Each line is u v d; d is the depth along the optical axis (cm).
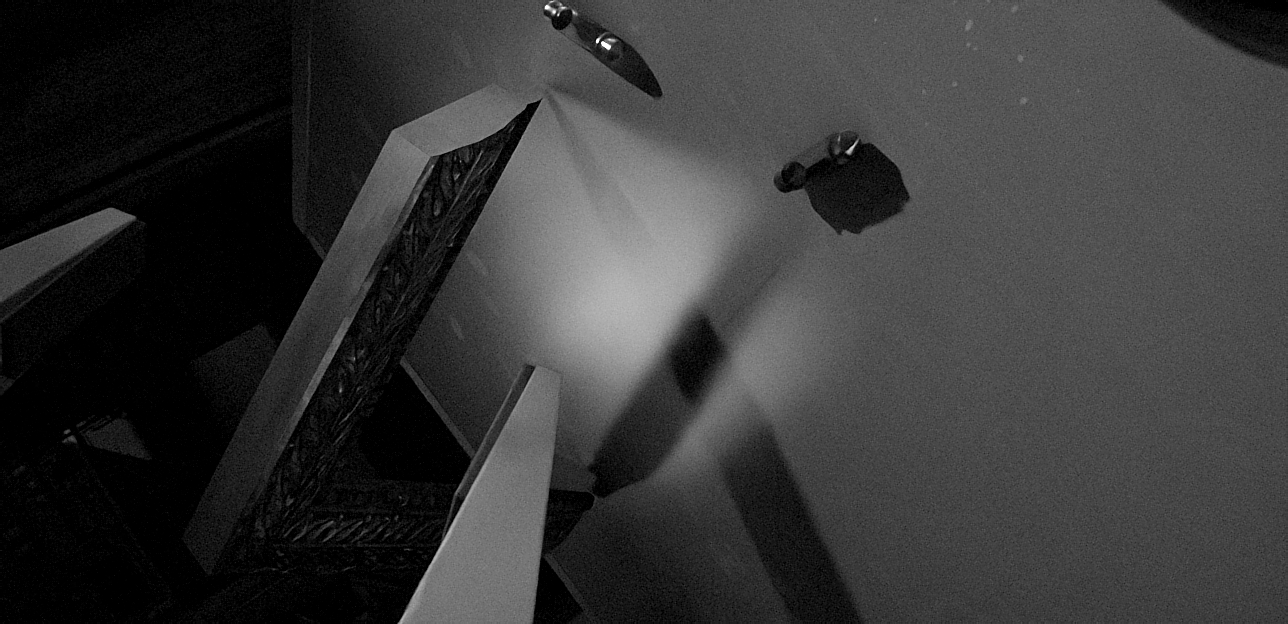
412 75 42.0
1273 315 19.6
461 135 33.0
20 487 822.6
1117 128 20.2
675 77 29.5
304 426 33.8
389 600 483.6
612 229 36.3
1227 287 20.1
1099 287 22.3
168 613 845.3
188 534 35.3
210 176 414.5
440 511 41.5
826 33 24.5
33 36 152.1
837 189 26.8
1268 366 20.2
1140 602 26.1
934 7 21.9
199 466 835.7
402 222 32.5
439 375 58.3
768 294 31.3
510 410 15.2
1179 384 22.0
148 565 817.8
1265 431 21.0
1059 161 21.5
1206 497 22.9
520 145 38.2
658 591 49.9
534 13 33.3
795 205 28.4
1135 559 25.5
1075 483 25.8
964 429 27.8
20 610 804.5
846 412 31.4
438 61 39.7
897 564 33.4
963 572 31.0
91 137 170.9
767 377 33.6
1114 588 26.5
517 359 48.7
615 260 37.2
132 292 386.3
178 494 879.2
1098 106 20.3
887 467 31.2
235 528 34.1
